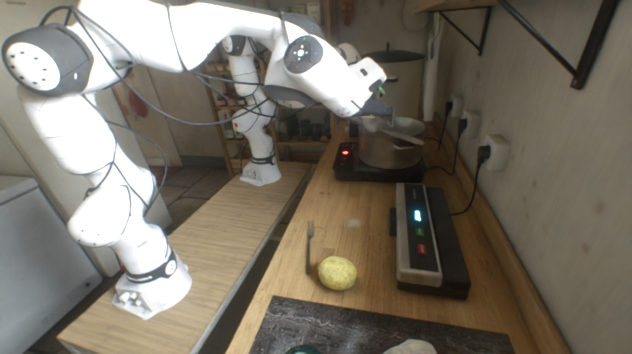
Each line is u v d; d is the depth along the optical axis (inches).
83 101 20.08
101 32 16.83
